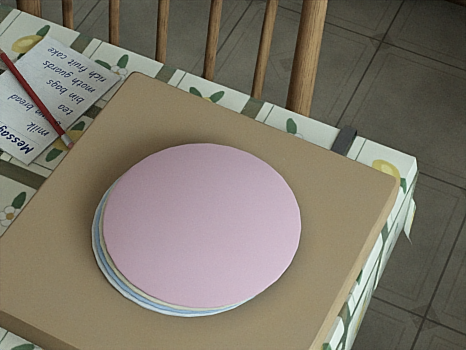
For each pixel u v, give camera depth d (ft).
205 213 3.083
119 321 2.910
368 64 7.120
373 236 3.134
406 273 6.082
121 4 7.419
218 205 3.103
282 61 7.115
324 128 3.520
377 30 7.327
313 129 3.516
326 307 2.957
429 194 6.445
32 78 3.612
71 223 3.111
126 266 2.961
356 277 3.139
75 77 3.620
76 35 3.761
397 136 6.728
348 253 3.072
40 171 3.374
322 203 3.183
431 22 7.393
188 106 3.412
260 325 2.915
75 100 3.555
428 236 6.249
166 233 3.035
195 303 2.893
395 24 7.370
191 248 3.005
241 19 7.358
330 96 6.928
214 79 6.994
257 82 4.069
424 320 5.890
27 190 3.325
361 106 6.880
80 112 3.522
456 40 7.287
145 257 2.982
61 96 3.564
